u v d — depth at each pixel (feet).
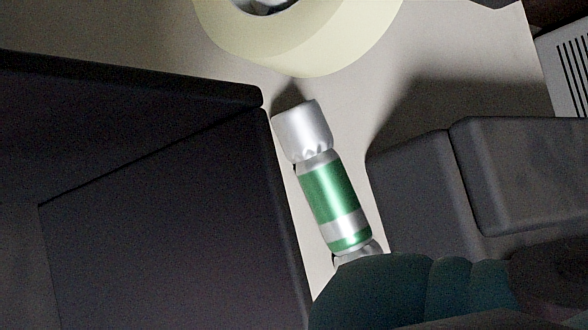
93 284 0.717
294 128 0.985
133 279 0.698
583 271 0.306
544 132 1.154
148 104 0.604
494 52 1.439
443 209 1.056
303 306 0.628
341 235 0.991
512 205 1.043
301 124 0.984
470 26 1.407
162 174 0.687
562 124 1.198
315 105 0.993
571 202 1.151
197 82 0.615
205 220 0.667
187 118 0.645
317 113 0.992
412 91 1.237
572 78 10.384
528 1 10.352
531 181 1.092
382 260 0.323
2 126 0.580
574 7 10.692
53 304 0.736
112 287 0.708
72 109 0.581
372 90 1.170
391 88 1.202
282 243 0.635
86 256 0.721
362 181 1.100
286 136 0.990
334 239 0.995
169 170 0.684
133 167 0.701
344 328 0.311
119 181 0.707
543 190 1.107
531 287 0.302
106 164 0.697
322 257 1.009
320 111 0.997
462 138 1.047
